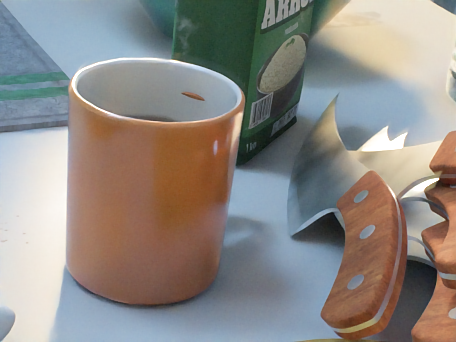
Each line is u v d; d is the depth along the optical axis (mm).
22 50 745
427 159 518
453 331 405
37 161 598
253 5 572
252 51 583
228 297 491
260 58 589
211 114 498
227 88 484
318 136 627
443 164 490
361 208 494
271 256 530
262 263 523
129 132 433
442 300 430
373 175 514
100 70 486
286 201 586
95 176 450
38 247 514
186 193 450
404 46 860
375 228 467
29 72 709
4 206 547
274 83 617
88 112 440
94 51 771
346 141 671
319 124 643
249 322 475
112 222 455
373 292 425
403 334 479
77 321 461
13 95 670
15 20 802
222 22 581
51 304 471
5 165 589
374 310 421
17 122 634
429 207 532
